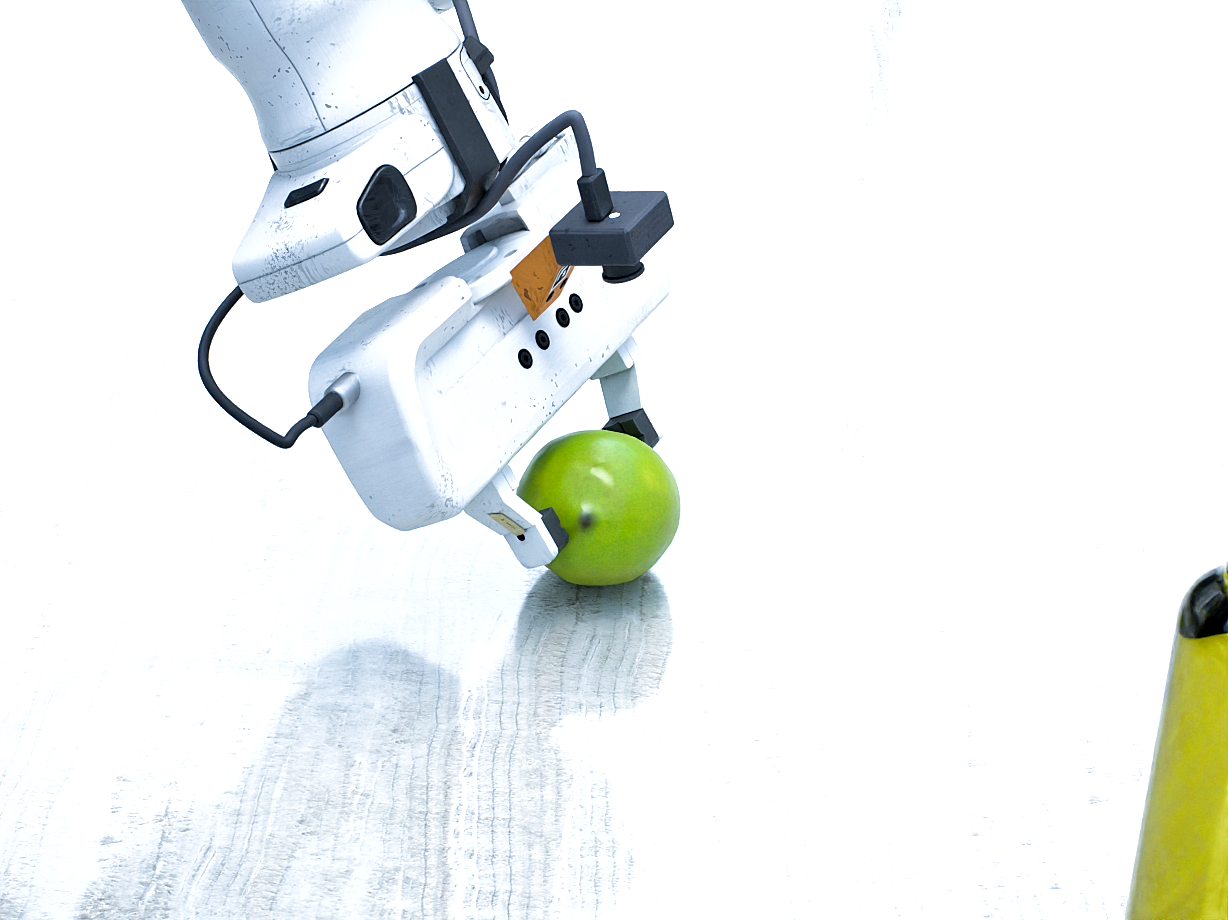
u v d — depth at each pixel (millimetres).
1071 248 1514
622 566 1242
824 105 1627
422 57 1180
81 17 1685
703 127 1603
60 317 1436
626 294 1284
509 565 1289
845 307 1463
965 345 1439
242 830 1150
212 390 1172
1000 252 1509
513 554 1296
